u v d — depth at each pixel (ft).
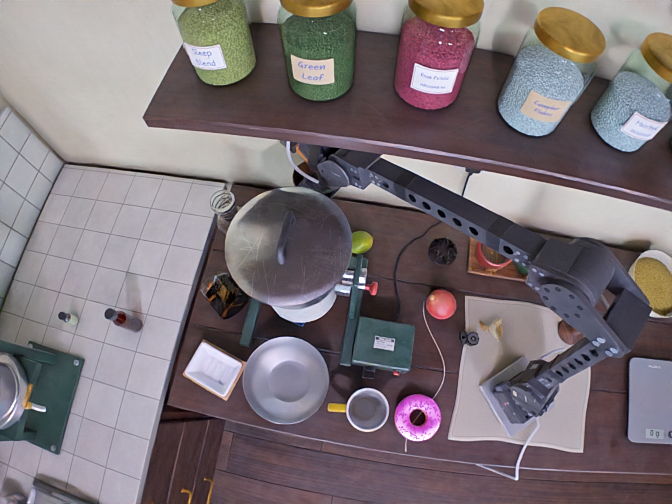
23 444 2.748
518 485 4.853
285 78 1.790
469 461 2.697
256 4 1.872
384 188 2.030
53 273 3.342
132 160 3.668
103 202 3.614
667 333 2.979
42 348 3.033
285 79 1.787
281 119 1.693
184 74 1.829
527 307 3.127
